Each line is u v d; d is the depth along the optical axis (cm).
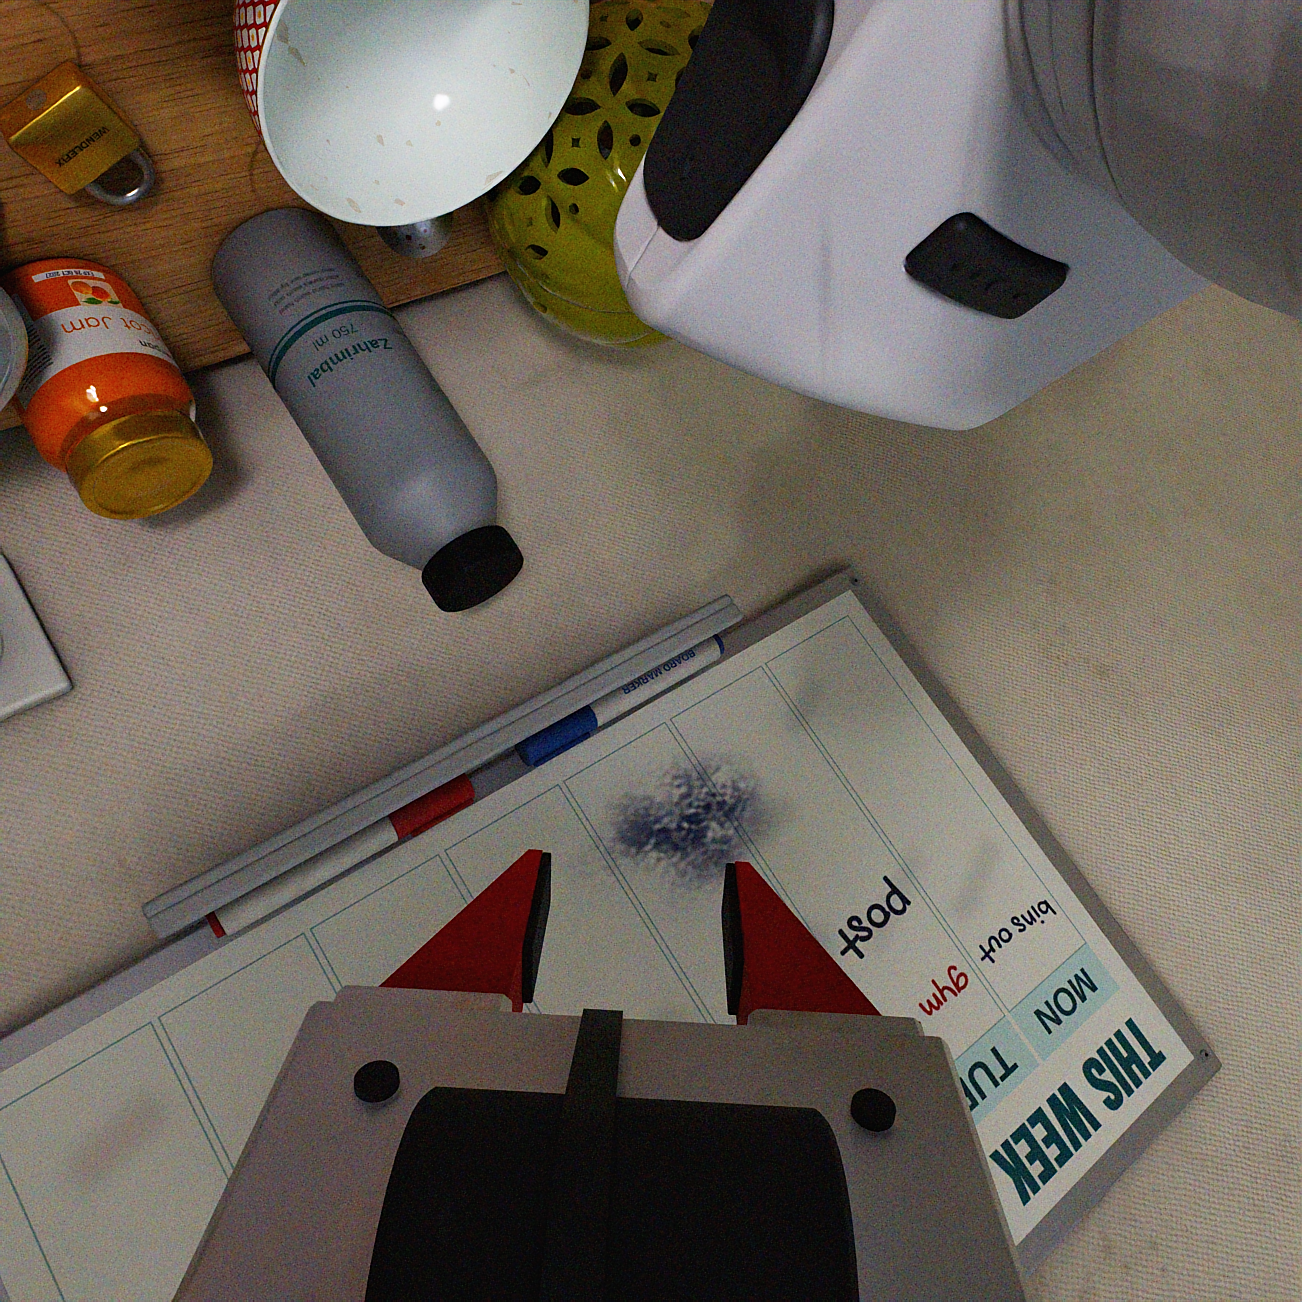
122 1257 40.8
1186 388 81.1
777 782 56.6
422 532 47.2
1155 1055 55.7
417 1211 10.1
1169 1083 55.2
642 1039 14.6
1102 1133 53.1
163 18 39.8
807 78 9.6
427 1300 9.6
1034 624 67.4
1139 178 8.4
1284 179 7.0
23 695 48.8
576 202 48.6
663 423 66.4
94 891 47.0
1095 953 57.3
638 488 63.8
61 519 53.7
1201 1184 54.7
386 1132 12.9
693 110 11.4
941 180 10.4
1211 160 7.5
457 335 65.1
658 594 61.1
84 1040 43.5
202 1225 41.9
